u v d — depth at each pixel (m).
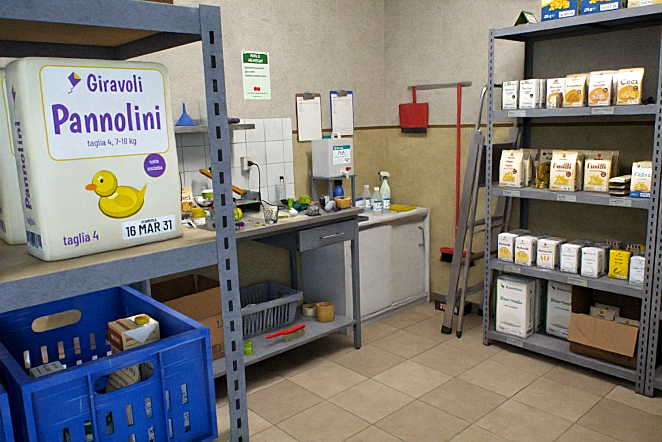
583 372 3.033
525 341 3.227
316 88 3.848
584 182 2.954
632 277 2.781
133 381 0.924
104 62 0.843
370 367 3.185
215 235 0.972
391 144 4.362
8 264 0.815
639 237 3.100
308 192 3.908
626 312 3.120
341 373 3.124
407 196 4.320
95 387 1.010
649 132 2.982
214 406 0.991
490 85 3.136
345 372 3.134
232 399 0.996
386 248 3.860
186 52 3.162
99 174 0.852
